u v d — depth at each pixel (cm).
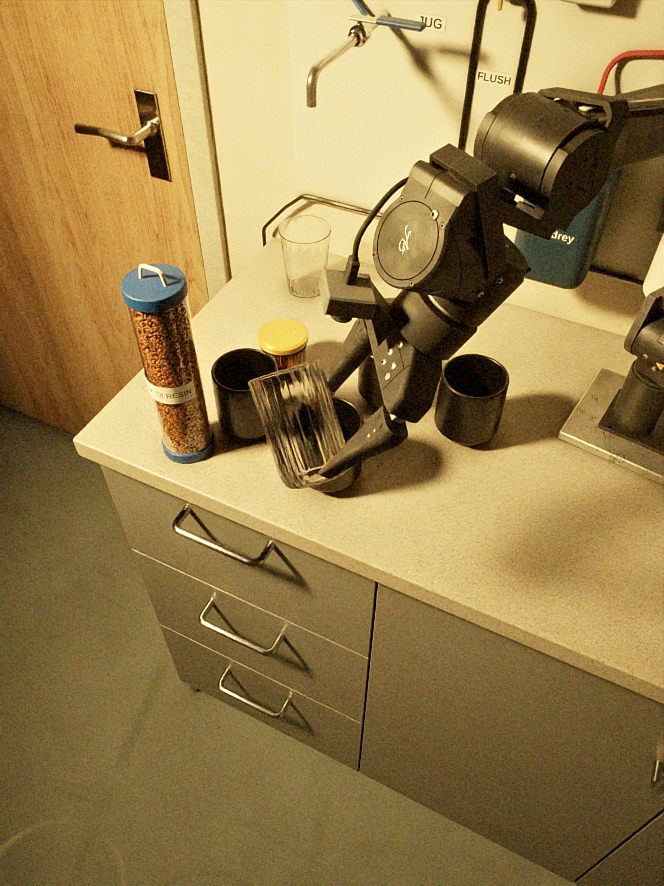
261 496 85.0
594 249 89.1
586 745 89.7
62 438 210.0
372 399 92.2
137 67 112.4
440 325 50.5
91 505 193.6
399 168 102.0
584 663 72.8
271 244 120.7
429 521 82.5
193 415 83.5
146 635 168.1
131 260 144.7
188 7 99.9
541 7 80.5
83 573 179.4
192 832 140.2
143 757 149.7
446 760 114.2
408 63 91.4
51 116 127.8
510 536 81.1
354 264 49.3
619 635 73.0
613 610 74.9
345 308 49.8
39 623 170.2
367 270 115.7
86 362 179.2
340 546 80.3
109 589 176.3
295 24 94.6
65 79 120.6
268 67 102.1
